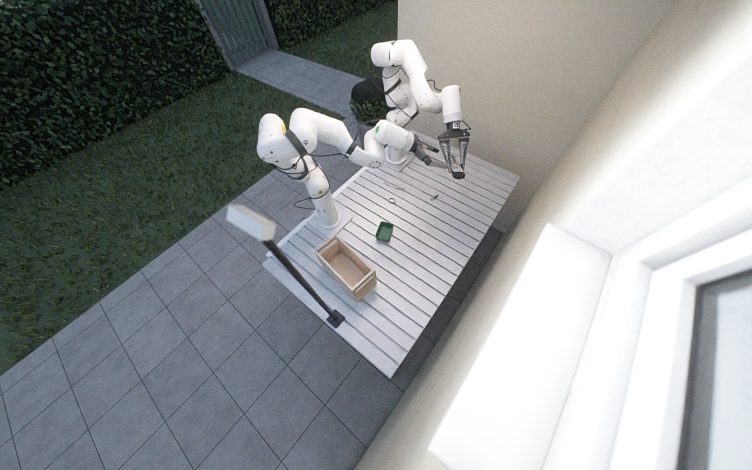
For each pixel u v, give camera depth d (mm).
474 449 314
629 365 301
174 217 2398
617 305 361
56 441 1479
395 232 1216
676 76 367
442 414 474
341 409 1541
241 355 1736
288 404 1564
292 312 1895
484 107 1522
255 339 1794
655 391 251
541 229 688
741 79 231
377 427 1482
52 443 1474
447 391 556
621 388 288
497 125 1551
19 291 2057
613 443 260
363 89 2096
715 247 284
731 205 271
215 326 1855
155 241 2301
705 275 286
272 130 714
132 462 1416
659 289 330
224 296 1985
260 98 3668
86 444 1468
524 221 1213
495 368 365
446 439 321
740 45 241
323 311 1020
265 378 1651
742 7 284
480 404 341
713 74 260
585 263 450
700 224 298
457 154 1511
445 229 1214
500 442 317
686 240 315
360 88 2102
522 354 373
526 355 372
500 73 1328
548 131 1379
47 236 2363
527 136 1477
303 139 683
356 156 797
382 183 1398
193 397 1599
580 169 659
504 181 1372
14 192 2789
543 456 306
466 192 1338
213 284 2046
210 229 2364
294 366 1687
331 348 1744
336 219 1223
